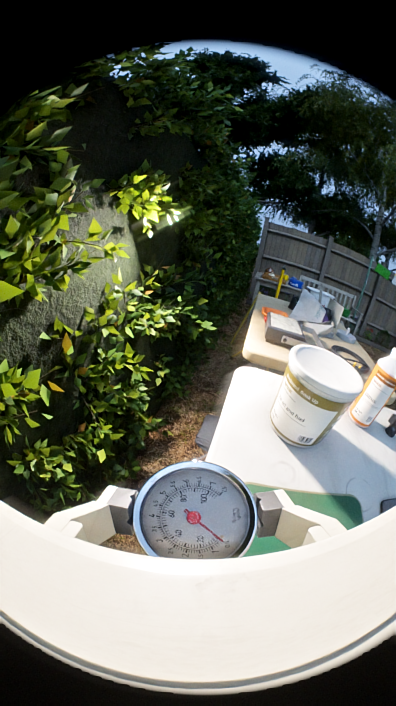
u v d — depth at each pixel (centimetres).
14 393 16.9
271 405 39.0
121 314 56.2
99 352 52.2
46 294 30.9
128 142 26.9
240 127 264.2
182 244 84.7
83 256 28.4
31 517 28.0
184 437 116.3
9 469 26.2
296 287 230.5
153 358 94.6
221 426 33.0
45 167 14.9
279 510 6.8
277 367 56.9
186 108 25.9
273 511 6.8
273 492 8.1
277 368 57.1
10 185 9.8
